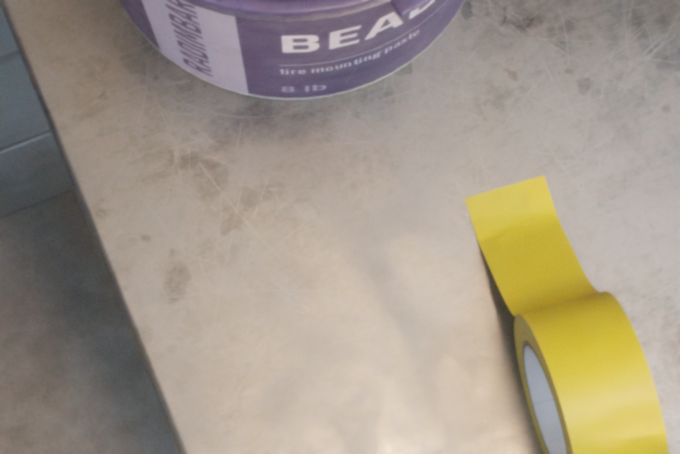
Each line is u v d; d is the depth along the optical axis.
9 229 1.705
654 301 0.779
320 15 0.664
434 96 0.799
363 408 0.767
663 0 0.811
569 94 0.800
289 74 0.754
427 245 0.784
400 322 0.776
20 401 1.667
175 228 0.784
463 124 0.797
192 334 0.774
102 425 1.662
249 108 0.797
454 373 0.771
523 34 0.807
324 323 0.775
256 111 0.797
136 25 0.797
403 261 0.782
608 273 0.781
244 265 0.781
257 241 0.783
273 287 0.779
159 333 0.774
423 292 0.779
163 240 0.783
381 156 0.793
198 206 0.787
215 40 0.722
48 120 0.797
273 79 0.763
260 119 0.796
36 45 0.803
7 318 1.685
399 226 0.785
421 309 0.777
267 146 0.793
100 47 0.803
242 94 0.799
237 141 0.794
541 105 0.799
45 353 1.677
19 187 1.632
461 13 0.809
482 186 0.790
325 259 0.782
